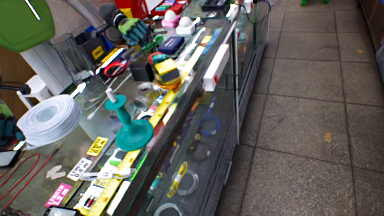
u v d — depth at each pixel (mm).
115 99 454
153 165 480
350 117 1559
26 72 2118
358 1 2708
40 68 1020
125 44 932
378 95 1650
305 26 2592
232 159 1508
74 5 977
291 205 1221
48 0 2016
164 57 726
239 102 1439
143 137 522
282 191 1286
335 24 2495
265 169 1407
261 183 1347
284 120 1659
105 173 468
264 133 1610
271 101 1827
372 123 1489
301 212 1186
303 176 1325
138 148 507
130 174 452
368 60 1952
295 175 1339
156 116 581
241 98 1462
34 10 870
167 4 1179
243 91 1508
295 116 1665
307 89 1844
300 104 1740
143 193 455
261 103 1833
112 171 470
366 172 1267
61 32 2183
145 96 578
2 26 816
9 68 1979
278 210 1216
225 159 1250
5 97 1986
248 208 1256
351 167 1305
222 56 747
